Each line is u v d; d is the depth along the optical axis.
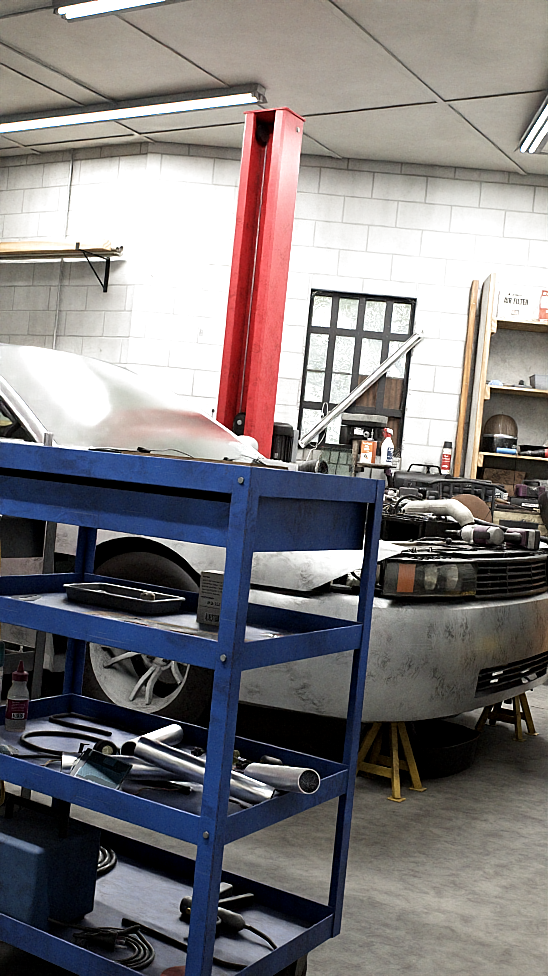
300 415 8.230
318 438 8.226
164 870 2.219
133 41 6.267
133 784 1.895
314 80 6.602
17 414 4.082
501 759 3.946
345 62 6.267
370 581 1.982
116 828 2.813
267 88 6.821
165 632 1.683
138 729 2.273
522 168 7.962
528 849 2.971
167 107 7.139
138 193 8.261
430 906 2.499
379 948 2.247
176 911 2.023
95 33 6.204
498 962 2.236
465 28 5.644
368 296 8.204
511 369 8.070
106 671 3.680
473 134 7.310
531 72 6.142
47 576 2.279
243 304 6.447
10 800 1.957
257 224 6.457
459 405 8.106
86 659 3.678
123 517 1.760
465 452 8.105
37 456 1.845
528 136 7.106
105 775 1.818
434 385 8.113
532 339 8.062
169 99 7.120
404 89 6.603
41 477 2.183
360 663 1.978
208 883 1.616
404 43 5.913
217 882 1.632
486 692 4.078
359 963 2.168
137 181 8.276
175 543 3.461
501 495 7.704
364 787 3.412
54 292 8.684
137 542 3.765
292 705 3.263
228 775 1.632
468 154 7.757
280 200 6.187
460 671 3.379
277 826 2.955
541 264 8.073
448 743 3.945
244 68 6.518
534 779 3.712
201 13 5.784
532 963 2.248
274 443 6.413
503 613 3.608
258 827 1.727
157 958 1.825
